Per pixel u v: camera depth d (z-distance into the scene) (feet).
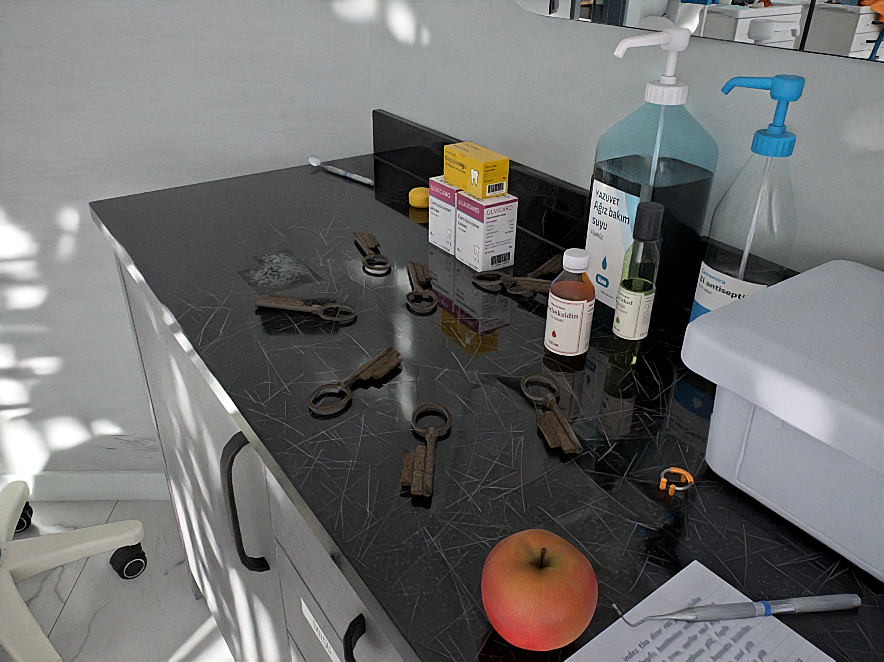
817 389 1.490
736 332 1.678
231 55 4.228
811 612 1.517
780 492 1.710
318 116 4.416
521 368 2.335
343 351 2.414
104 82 4.286
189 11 4.104
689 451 1.978
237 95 4.342
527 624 1.313
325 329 2.542
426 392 2.211
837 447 1.474
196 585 4.950
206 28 4.151
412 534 1.700
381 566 1.616
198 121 4.413
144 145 4.478
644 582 1.584
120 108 4.363
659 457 1.954
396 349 2.429
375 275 2.930
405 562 1.626
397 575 1.594
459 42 3.514
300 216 3.499
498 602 1.342
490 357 2.391
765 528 1.729
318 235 3.292
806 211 2.284
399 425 2.065
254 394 2.192
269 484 2.339
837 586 1.580
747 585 1.580
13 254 4.820
